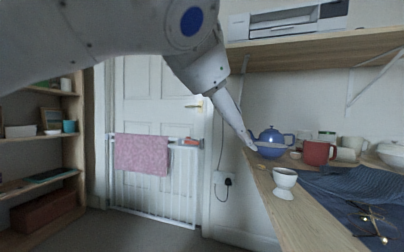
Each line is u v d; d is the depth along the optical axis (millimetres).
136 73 1219
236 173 945
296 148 758
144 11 120
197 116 1083
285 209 262
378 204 284
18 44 105
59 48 117
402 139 708
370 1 713
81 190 1200
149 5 118
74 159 1202
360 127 751
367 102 738
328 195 312
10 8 96
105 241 966
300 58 661
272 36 550
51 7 102
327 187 340
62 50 119
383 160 508
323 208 268
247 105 902
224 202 979
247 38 574
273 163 537
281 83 842
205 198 1000
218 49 208
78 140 1176
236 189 951
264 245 907
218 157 973
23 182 938
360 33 469
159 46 154
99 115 1249
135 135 1120
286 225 222
